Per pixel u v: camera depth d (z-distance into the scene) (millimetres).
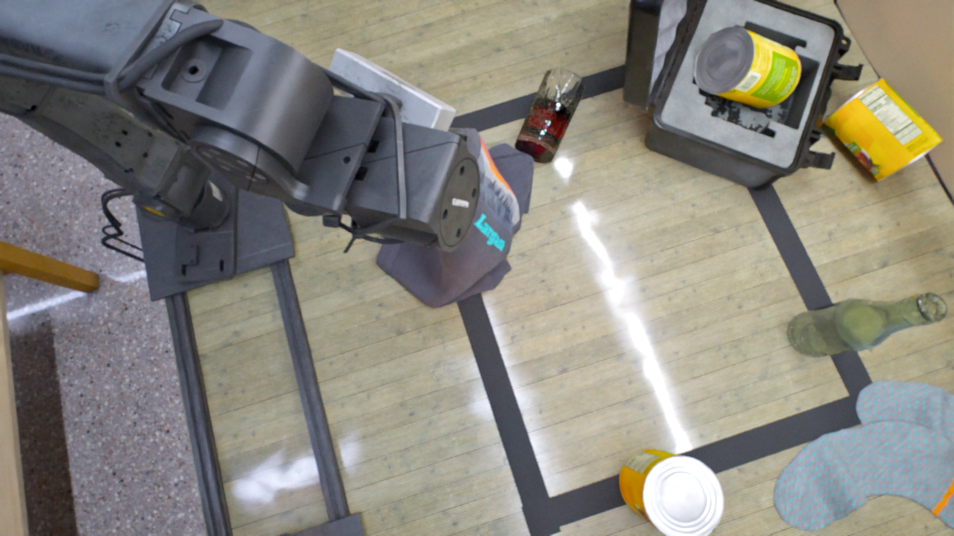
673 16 596
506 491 620
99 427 1520
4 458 1215
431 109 345
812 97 648
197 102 249
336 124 306
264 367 669
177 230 680
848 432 615
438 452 634
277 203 693
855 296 655
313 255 702
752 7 682
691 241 681
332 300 686
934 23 631
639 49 547
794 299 657
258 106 254
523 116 735
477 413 643
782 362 640
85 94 433
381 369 661
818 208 684
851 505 577
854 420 620
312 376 644
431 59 765
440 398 649
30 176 1728
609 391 642
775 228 680
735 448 619
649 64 555
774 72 626
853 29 739
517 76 751
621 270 677
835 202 685
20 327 1604
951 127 654
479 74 755
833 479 591
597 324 662
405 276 672
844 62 732
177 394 1532
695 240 682
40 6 254
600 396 641
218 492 620
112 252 1649
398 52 770
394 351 666
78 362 1569
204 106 249
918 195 682
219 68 258
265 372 667
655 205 695
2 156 1751
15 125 1777
